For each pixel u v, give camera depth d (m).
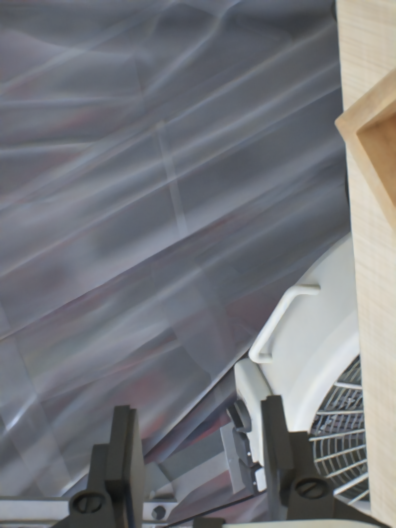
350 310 0.922
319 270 0.976
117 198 2.852
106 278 2.982
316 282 0.973
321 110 1.837
